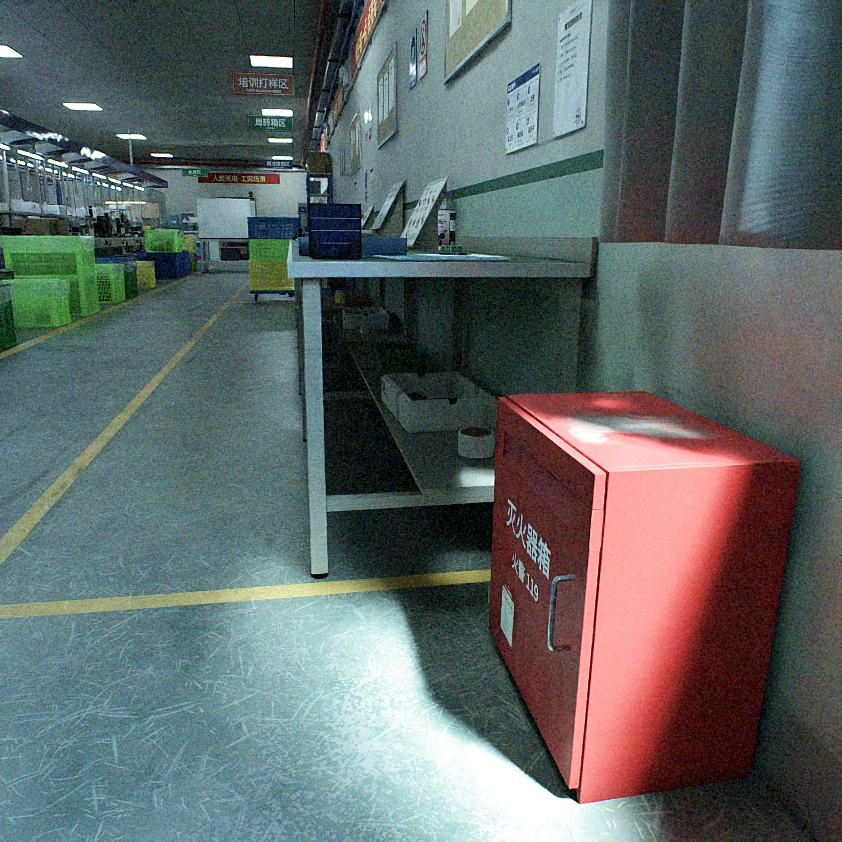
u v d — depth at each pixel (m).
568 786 0.999
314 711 1.205
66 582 1.637
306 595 1.596
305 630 1.455
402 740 1.138
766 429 1.030
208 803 1.002
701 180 0.969
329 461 2.548
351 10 6.396
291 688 1.266
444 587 1.642
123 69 9.954
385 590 1.625
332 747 1.120
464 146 2.741
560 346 1.656
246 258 23.124
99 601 1.554
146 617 1.493
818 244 0.824
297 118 14.201
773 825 0.970
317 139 14.523
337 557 1.789
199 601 1.562
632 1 1.077
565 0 1.701
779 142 0.809
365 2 5.874
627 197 1.143
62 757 1.084
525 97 2.005
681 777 1.032
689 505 0.911
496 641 1.355
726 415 1.127
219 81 10.762
